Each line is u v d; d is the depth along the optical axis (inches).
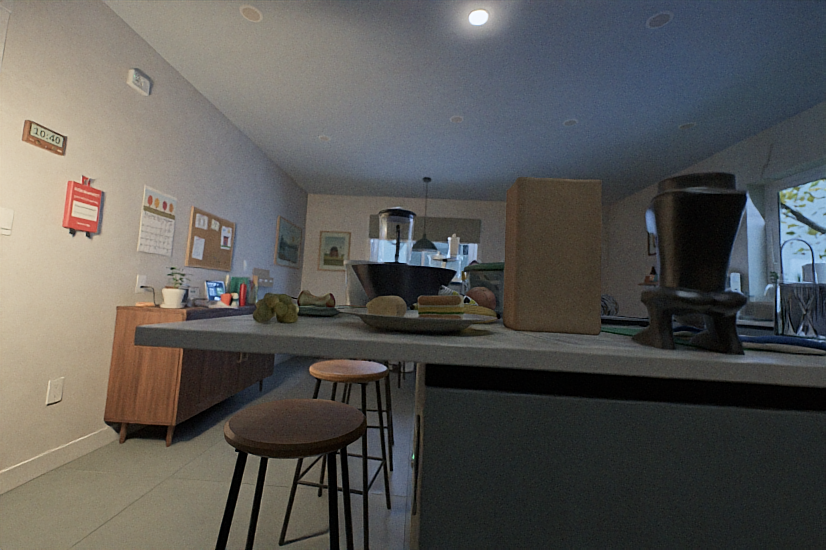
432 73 95.04
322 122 125.64
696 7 70.14
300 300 25.27
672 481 13.31
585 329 21.70
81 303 74.71
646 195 175.14
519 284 22.11
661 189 16.74
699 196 14.95
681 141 125.79
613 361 13.41
